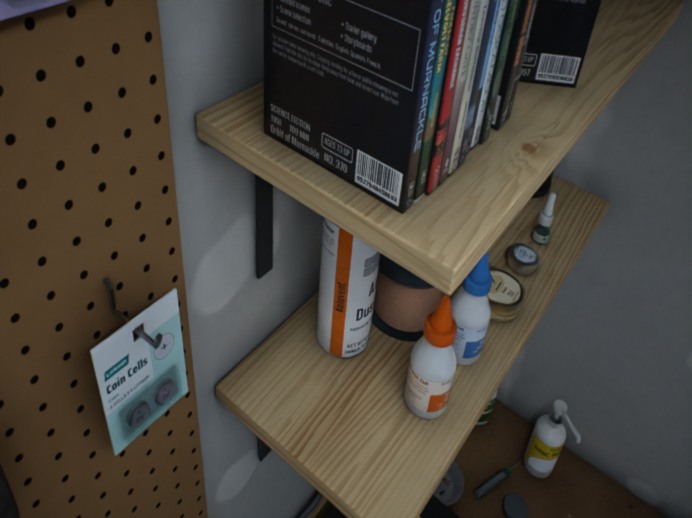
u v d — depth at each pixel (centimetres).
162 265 47.9
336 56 38.5
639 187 95.6
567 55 55.5
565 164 101.9
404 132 37.4
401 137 37.7
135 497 56.8
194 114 47.9
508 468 118.6
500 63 44.4
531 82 57.1
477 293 64.9
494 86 45.2
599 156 97.7
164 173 44.3
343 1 36.5
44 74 33.9
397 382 67.3
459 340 67.9
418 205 41.2
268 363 67.6
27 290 38.3
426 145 39.1
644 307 103.1
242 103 49.2
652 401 109.3
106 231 41.8
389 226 39.3
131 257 44.7
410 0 33.5
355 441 61.4
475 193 42.9
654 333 103.8
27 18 32.0
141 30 38.1
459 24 35.7
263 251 62.2
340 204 40.8
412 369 62.0
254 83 52.5
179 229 48.0
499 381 69.3
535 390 125.9
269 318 69.9
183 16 43.4
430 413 63.4
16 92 32.9
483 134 47.4
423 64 34.7
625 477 119.9
